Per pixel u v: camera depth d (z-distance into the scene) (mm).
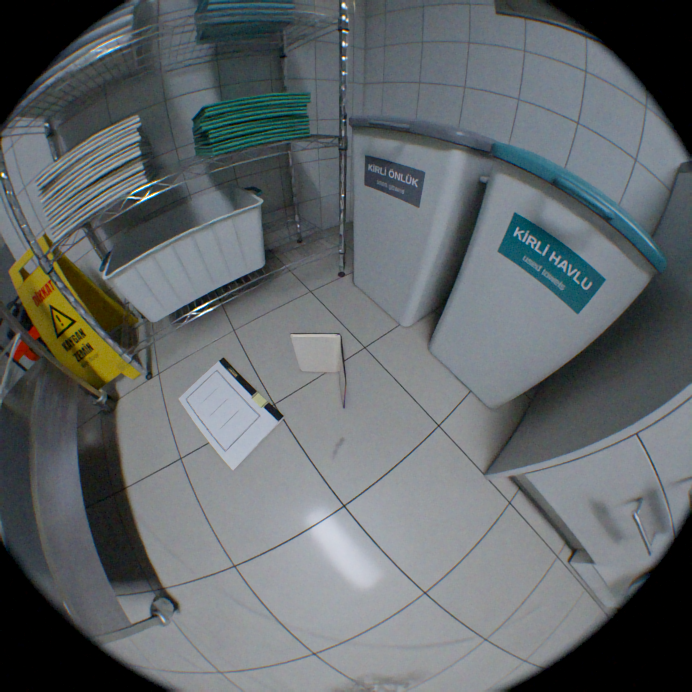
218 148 383
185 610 204
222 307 841
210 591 269
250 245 634
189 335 756
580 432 232
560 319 300
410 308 693
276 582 317
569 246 230
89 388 439
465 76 361
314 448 537
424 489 463
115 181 279
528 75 206
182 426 550
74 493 199
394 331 765
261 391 632
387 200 526
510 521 370
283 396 624
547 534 308
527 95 265
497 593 236
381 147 432
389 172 464
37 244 180
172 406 586
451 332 584
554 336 324
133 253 609
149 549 303
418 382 648
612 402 187
